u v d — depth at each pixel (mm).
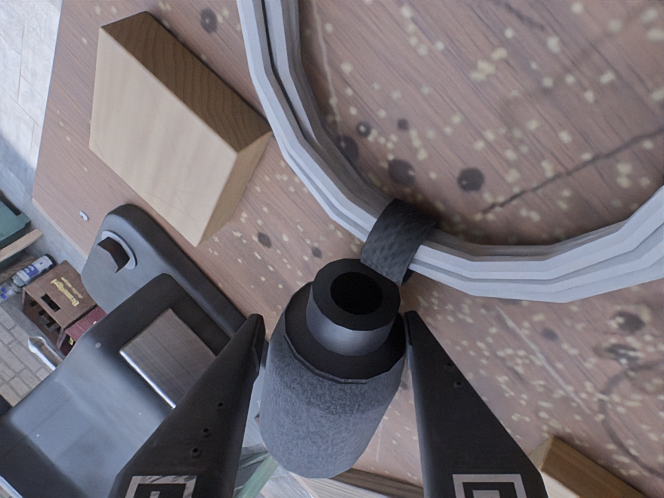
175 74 194
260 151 208
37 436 296
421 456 163
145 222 291
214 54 199
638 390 179
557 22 130
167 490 145
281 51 161
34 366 3118
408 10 148
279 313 279
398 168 181
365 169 190
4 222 2879
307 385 193
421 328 197
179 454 155
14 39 2006
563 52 133
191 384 270
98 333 261
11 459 289
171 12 199
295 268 248
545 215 161
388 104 169
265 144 206
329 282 188
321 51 172
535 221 164
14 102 2292
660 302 156
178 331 277
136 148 222
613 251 134
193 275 293
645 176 139
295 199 220
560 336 184
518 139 152
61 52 254
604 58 128
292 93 169
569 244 149
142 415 267
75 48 246
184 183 217
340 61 170
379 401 201
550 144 148
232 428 165
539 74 139
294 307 203
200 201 218
